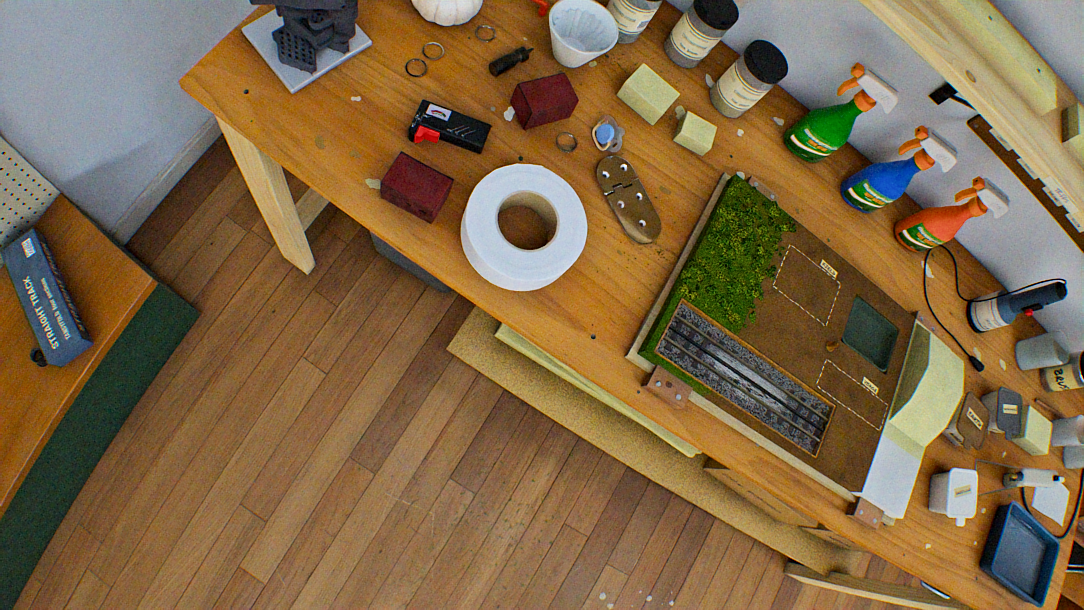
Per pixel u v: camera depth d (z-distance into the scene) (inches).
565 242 29.58
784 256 34.58
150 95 45.89
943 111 35.16
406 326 62.03
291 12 27.55
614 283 32.10
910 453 33.44
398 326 61.75
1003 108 23.91
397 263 62.70
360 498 55.05
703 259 32.51
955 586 33.32
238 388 54.26
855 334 35.49
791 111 40.65
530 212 31.81
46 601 39.87
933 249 41.58
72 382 35.66
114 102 41.61
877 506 32.18
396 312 62.13
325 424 56.19
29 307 34.00
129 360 44.25
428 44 32.93
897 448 33.21
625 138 35.23
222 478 50.97
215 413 52.68
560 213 29.97
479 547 57.19
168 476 49.05
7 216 33.97
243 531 50.04
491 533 58.06
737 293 32.59
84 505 44.80
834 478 31.68
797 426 31.43
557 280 31.12
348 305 60.65
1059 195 24.51
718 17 33.84
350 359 59.04
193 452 50.71
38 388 34.42
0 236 34.06
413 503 56.57
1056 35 26.52
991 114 23.73
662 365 30.32
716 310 31.93
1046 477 33.51
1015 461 38.48
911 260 40.34
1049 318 43.32
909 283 39.57
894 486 32.32
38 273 34.94
